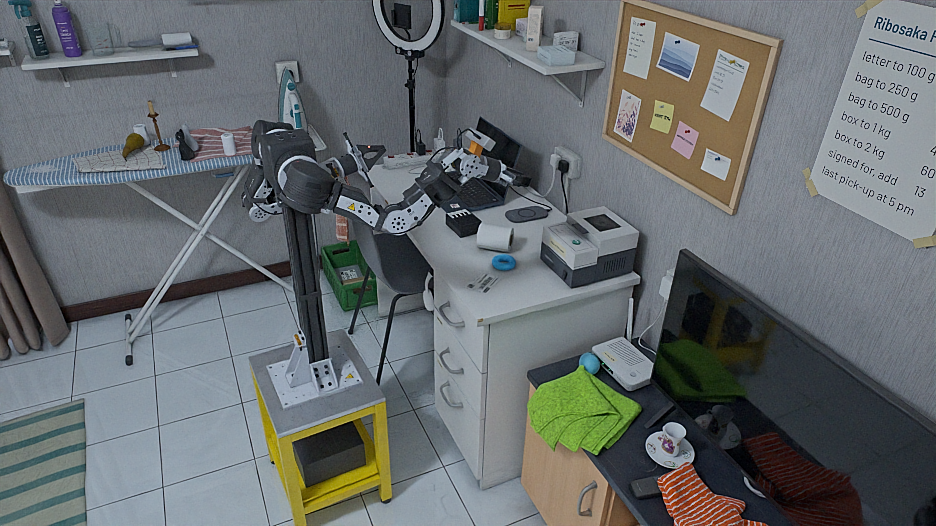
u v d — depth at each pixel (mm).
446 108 3175
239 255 2823
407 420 2452
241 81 2721
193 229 2953
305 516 2090
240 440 2354
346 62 2865
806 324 1477
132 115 2611
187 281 3062
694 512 1461
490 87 2689
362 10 2783
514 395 2003
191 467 2247
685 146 1692
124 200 2763
